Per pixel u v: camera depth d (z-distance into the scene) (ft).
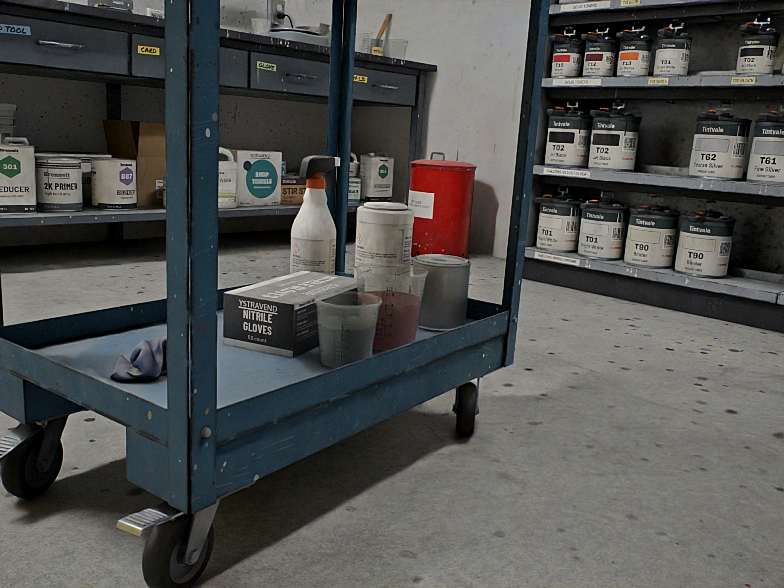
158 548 2.632
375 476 3.840
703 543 3.374
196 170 2.299
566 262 9.147
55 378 2.981
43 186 8.528
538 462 4.129
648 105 9.468
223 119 11.796
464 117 11.638
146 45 8.416
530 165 4.217
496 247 11.487
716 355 6.568
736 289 7.738
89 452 3.916
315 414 3.050
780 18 8.277
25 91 9.596
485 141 11.403
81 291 7.532
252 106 12.141
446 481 3.832
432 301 4.254
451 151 11.903
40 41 7.472
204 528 2.790
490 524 3.428
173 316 2.430
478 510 3.551
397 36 12.445
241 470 2.747
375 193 12.105
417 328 4.329
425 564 3.074
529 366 5.907
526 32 10.663
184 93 2.238
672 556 3.249
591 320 7.616
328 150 5.044
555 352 6.353
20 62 7.500
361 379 3.246
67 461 3.799
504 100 11.067
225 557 3.038
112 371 3.273
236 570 2.953
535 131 4.191
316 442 3.089
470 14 11.327
